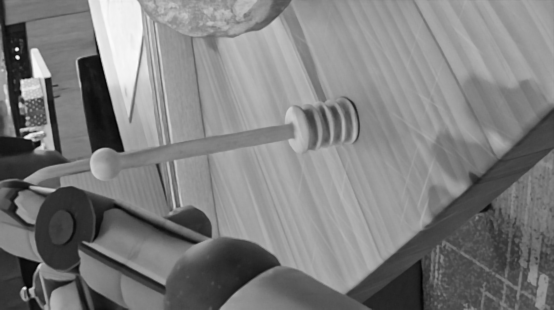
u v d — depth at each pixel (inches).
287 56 13.00
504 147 7.69
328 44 11.34
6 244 5.16
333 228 12.55
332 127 10.69
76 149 216.17
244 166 16.59
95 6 34.96
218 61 16.95
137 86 27.34
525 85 7.11
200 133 19.23
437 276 61.19
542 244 46.76
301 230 14.01
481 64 7.77
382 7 9.55
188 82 18.89
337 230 12.41
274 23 13.26
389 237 10.67
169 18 11.68
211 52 17.34
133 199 25.29
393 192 10.30
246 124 15.89
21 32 197.22
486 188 8.87
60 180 24.80
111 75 33.30
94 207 4.69
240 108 16.07
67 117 211.80
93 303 4.97
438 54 8.55
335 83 11.39
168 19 11.70
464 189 8.63
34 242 4.93
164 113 19.06
